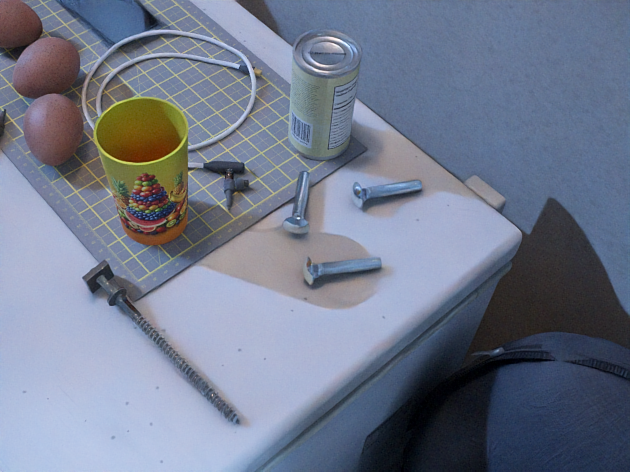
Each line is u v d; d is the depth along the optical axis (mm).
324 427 762
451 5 875
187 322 731
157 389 689
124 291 729
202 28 972
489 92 900
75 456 649
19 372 690
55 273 753
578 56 780
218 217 801
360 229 807
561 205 905
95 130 691
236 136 868
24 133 802
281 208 817
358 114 904
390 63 1007
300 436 732
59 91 869
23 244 771
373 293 762
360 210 822
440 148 1019
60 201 801
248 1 1184
